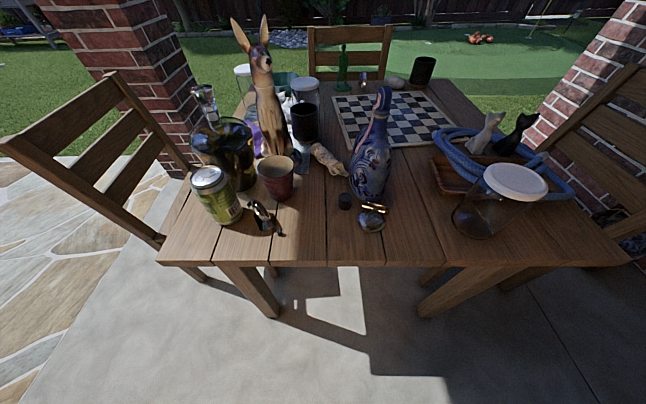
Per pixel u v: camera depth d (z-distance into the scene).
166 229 0.813
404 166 0.561
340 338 0.955
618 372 0.855
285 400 0.826
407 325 0.981
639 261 1.122
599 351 0.900
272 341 0.954
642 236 1.020
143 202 1.527
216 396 0.839
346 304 1.047
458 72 2.783
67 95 2.750
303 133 0.593
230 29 4.757
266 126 0.461
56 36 4.334
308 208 0.476
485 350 0.913
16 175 1.761
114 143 0.704
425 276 1.034
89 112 0.641
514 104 2.316
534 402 0.805
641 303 1.016
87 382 0.878
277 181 0.427
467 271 0.662
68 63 3.633
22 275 1.190
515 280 0.981
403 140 0.624
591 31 4.117
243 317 1.021
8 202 1.561
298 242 0.420
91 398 0.845
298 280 1.130
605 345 0.913
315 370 0.884
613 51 1.166
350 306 1.040
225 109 2.420
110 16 0.932
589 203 1.276
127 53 1.037
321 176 0.544
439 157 0.541
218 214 0.410
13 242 1.337
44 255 1.270
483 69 2.794
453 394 0.825
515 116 2.129
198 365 0.905
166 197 1.552
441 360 0.894
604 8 4.851
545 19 4.862
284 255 0.403
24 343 0.975
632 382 0.834
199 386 0.860
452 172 0.538
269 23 5.111
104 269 1.200
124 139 0.741
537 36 3.523
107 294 1.109
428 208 0.467
